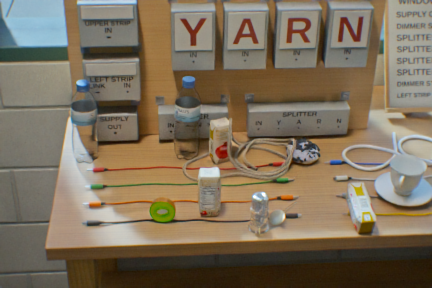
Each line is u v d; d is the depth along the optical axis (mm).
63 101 2053
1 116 2064
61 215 1585
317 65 1792
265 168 1745
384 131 1893
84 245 1505
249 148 1816
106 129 1792
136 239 1523
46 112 2068
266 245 1536
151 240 1521
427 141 1856
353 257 2455
